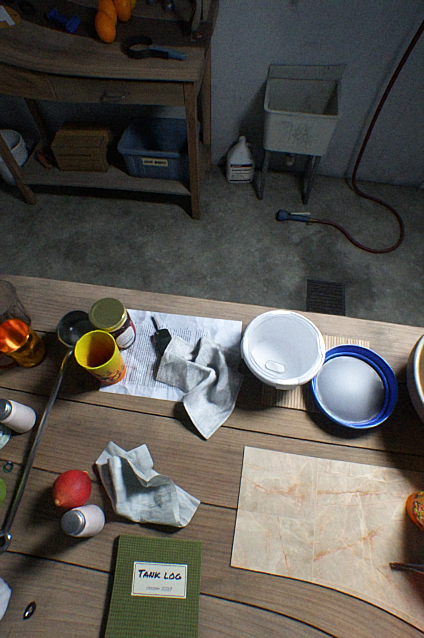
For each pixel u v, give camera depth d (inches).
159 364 31.07
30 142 94.31
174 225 82.89
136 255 79.31
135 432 28.53
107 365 26.30
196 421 28.16
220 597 23.24
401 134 75.66
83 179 80.03
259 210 84.02
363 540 24.28
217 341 31.87
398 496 25.45
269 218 82.77
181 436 28.25
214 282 75.25
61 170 81.66
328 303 72.01
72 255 80.01
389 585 23.27
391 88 68.83
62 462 27.64
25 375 31.10
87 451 27.98
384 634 22.57
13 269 78.96
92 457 27.76
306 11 61.68
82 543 24.95
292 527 24.89
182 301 33.95
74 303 34.30
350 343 31.14
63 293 34.88
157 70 52.96
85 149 75.52
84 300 34.41
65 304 34.29
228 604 23.02
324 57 65.80
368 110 72.38
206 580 23.67
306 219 80.73
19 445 28.32
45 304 34.38
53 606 23.46
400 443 27.27
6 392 30.43
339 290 73.22
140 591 22.99
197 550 24.03
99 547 24.81
